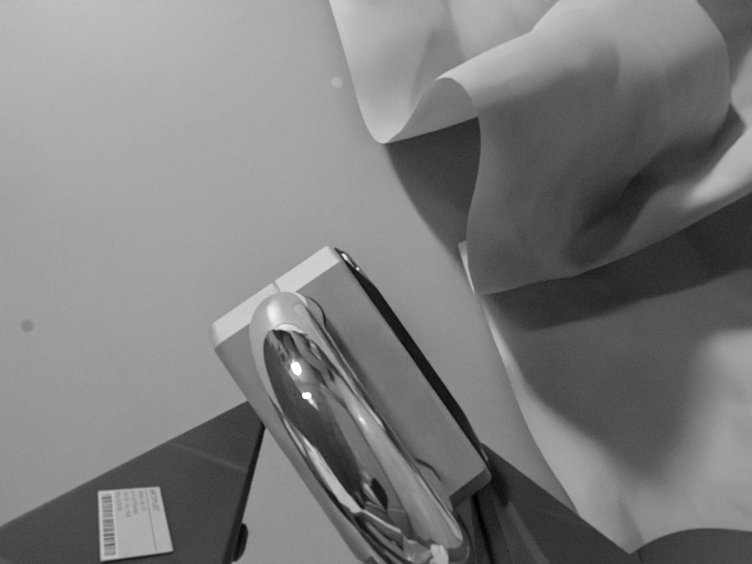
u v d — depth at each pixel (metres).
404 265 0.171
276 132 0.172
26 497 0.157
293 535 0.161
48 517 0.058
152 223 0.167
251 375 0.084
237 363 0.084
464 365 0.170
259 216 0.169
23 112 0.167
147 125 0.169
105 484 0.067
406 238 0.172
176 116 0.170
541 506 0.092
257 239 0.169
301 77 0.174
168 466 0.074
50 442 0.159
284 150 0.172
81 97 0.169
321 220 0.171
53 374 0.161
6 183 0.165
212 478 0.074
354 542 0.083
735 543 0.171
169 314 0.165
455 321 0.171
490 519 0.095
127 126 0.169
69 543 0.055
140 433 0.161
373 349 0.085
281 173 0.171
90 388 0.161
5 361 0.160
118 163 0.168
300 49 0.175
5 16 0.169
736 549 0.170
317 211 0.171
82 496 0.063
